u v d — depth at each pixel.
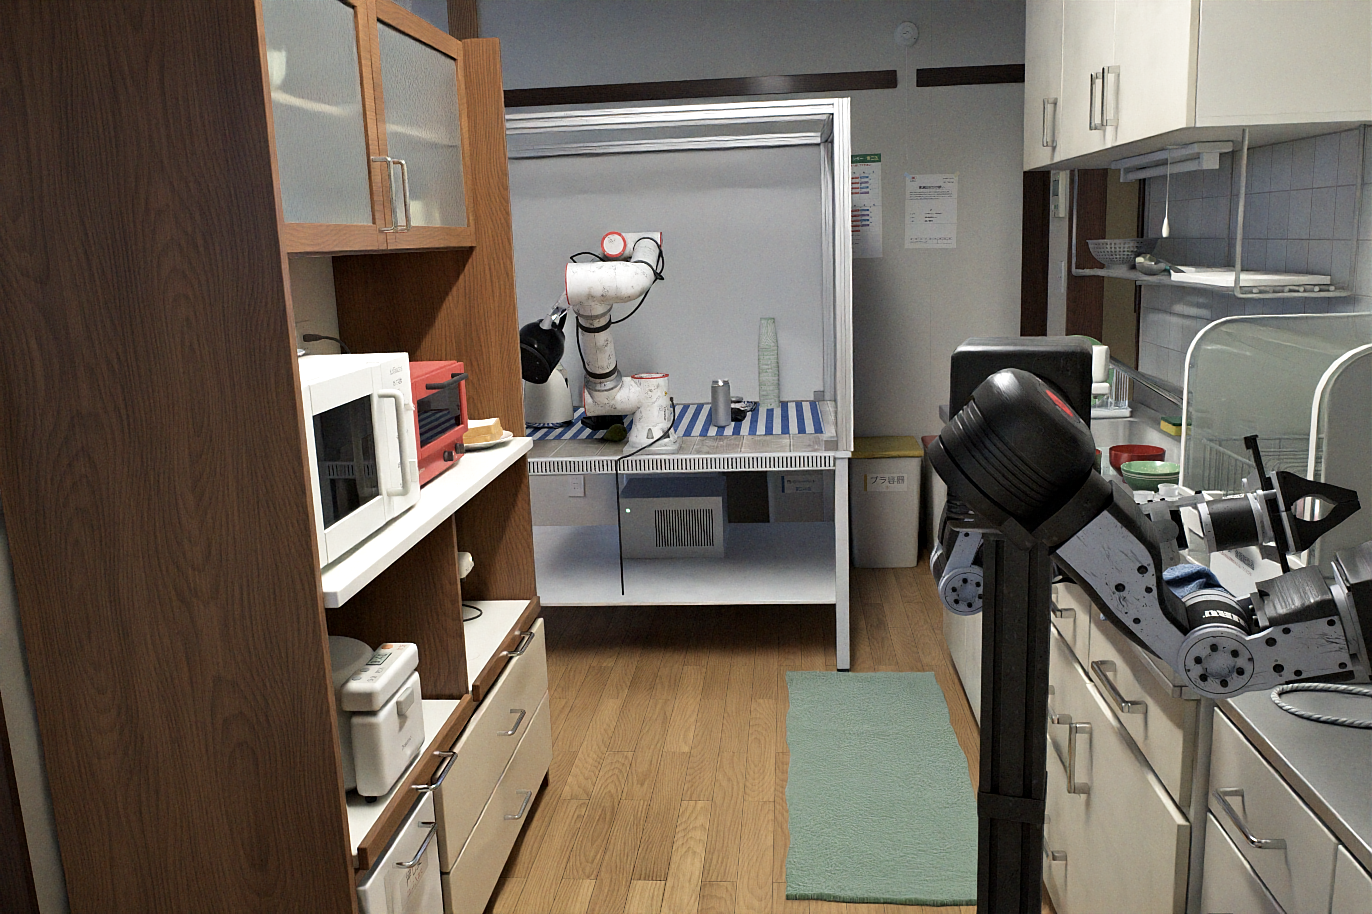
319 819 1.527
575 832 2.566
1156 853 1.439
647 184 4.202
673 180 4.191
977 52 4.405
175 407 1.425
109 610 1.492
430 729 1.976
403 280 2.563
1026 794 1.063
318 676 1.483
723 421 3.752
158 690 1.509
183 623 1.486
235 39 1.325
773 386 4.111
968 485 0.845
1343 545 1.294
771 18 4.448
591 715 3.201
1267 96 1.870
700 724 3.114
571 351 4.353
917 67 4.436
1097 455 2.071
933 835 2.482
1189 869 1.368
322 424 1.792
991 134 4.462
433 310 2.571
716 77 4.513
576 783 2.800
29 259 1.403
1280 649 0.811
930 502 4.523
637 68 4.533
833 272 4.135
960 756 2.835
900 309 4.633
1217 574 1.583
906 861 2.381
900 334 4.653
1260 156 2.419
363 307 2.584
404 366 1.875
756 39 4.469
